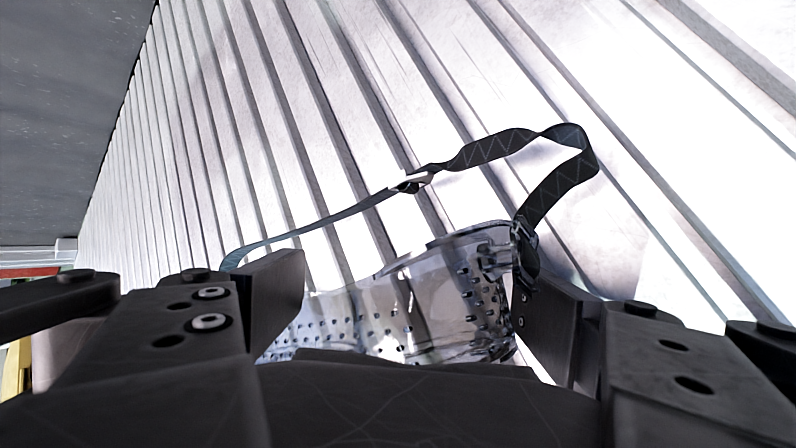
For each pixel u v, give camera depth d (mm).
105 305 56
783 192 76
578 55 106
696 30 94
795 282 74
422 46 161
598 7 103
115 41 459
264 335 77
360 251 165
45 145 553
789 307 75
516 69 118
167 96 383
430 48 145
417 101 146
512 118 118
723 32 85
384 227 171
